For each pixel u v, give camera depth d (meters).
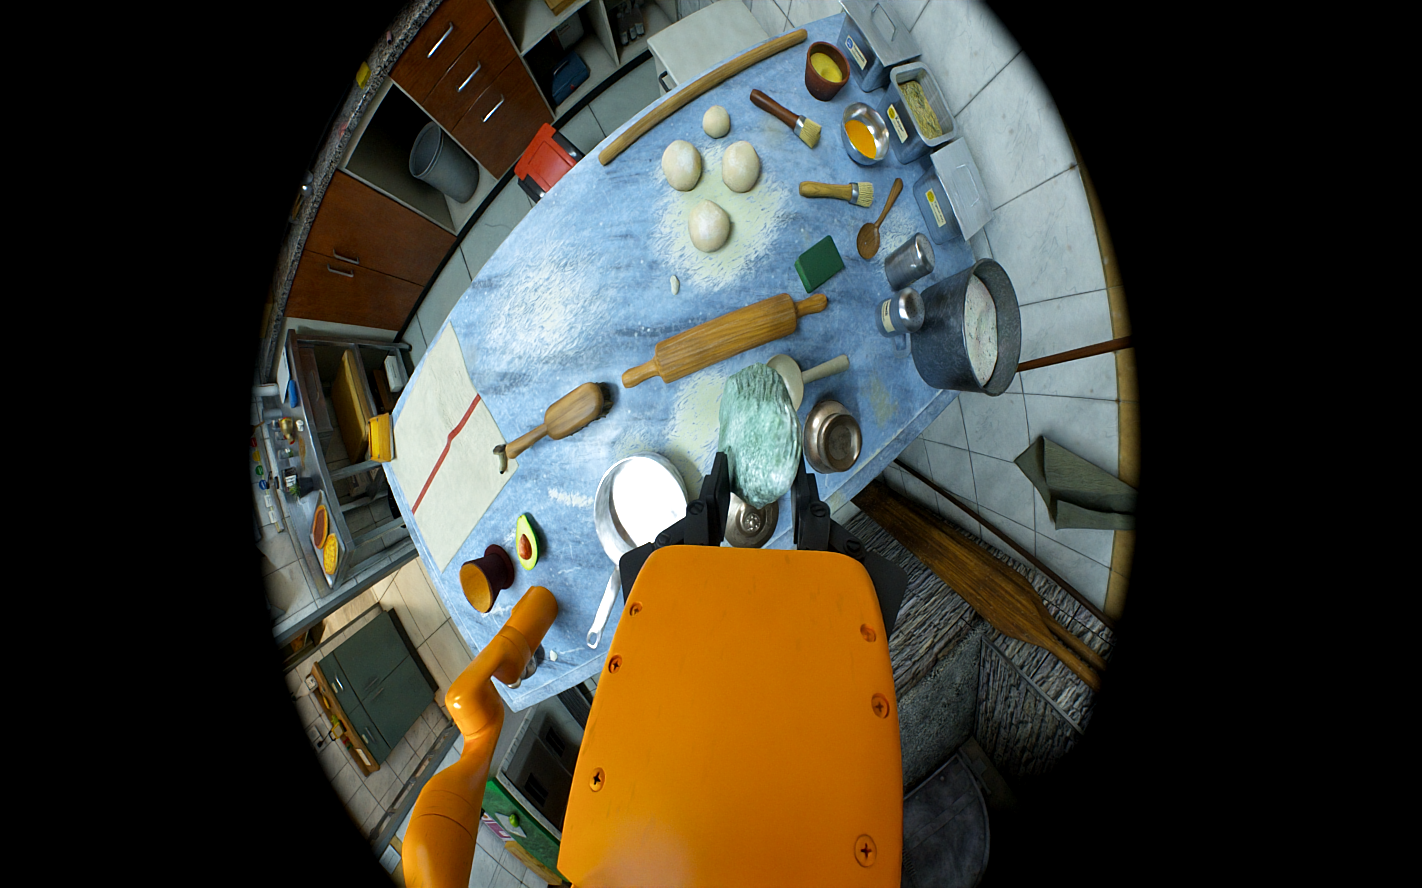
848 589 0.081
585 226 0.515
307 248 0.526
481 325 0.544
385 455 0.555
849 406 0.559
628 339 0.548
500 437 0.580
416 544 0.629
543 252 0.522
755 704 0.060
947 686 0.628
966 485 0.840
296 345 0.629
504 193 1.324
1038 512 0.519
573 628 0.648
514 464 0.588
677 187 0.484
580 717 1.564
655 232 0.517
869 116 0.427
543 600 0.599
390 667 1.518
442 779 0.202
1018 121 0.243
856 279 0.520
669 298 0.536
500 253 0.521
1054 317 0.339
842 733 0.050
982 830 0.431
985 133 0.320
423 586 1.737
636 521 0.595
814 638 0.070
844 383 0.552
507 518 0.609
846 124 0.448
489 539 0.620
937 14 0.259
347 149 0.475
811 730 0.052
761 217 0.508
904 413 0.557
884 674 0.059
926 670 0.679
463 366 0.557
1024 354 0.450
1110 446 0.265
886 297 0.522
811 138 0.450
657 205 0.508
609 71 1.113
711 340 0.482
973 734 0.672
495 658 0.409
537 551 0.577
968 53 0.257
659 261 0.525
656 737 0.058
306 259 0.545
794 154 0.484
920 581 0.934
